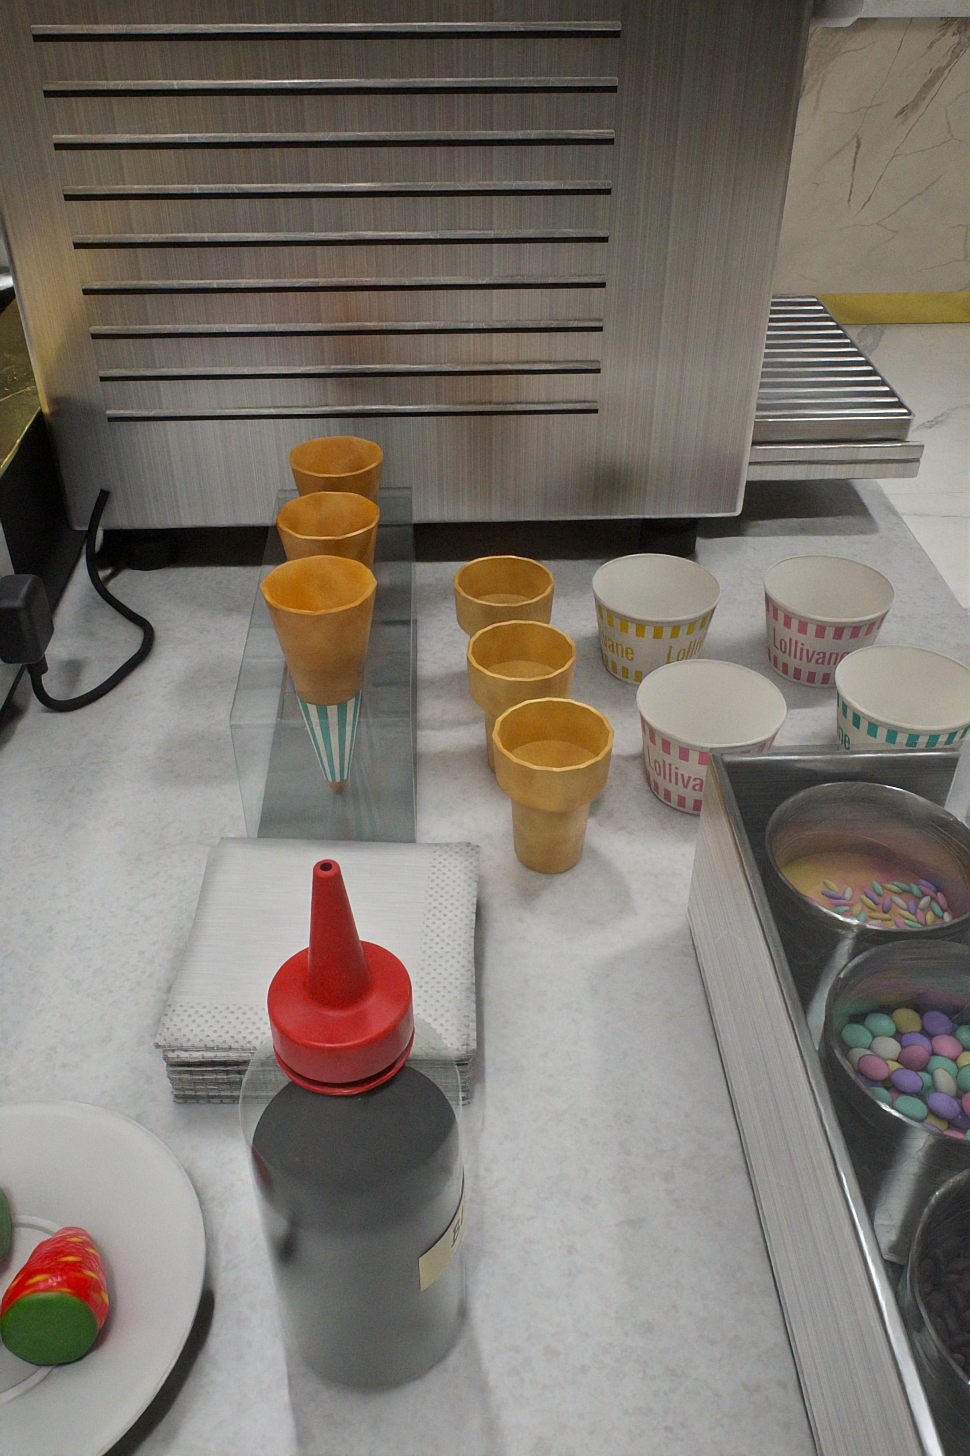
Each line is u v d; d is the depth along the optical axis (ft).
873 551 2.781
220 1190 1.492
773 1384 1.307
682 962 1.787
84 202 2.183
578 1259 1.420
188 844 1.992
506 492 2.561
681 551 2.744
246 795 2.092
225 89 2.082
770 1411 1.285
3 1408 1.266
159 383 2.389
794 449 2.724
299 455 2.187
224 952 1.654
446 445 2.492
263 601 2.607
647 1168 1.516
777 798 1.686
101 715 2.278
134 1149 1.471
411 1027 1.074
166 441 2.461
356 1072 1.034
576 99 2.116
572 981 1.758
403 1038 1.056
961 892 1.591
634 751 2.189
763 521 2.899
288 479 2.522
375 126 2.129
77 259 2.242
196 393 2.404
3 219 2.196
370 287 2.292
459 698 2.320
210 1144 1.543
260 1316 1.367
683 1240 1.439
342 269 2.272
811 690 2.341
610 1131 1.558
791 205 12.029
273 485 2.529
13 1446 1.217
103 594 2.570
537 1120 1.571
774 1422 1.276
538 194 2.205
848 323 12.779
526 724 1.914
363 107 2.110
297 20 2.027
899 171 11.881
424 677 2.377
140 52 2.045
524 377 2.412
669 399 2.452
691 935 1.830
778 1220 1.355
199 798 2.085
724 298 2.335
